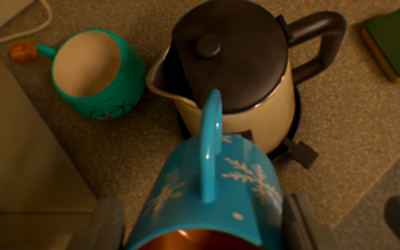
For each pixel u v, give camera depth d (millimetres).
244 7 344
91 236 144
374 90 518
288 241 166
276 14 585
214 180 175
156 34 601
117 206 166
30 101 565
